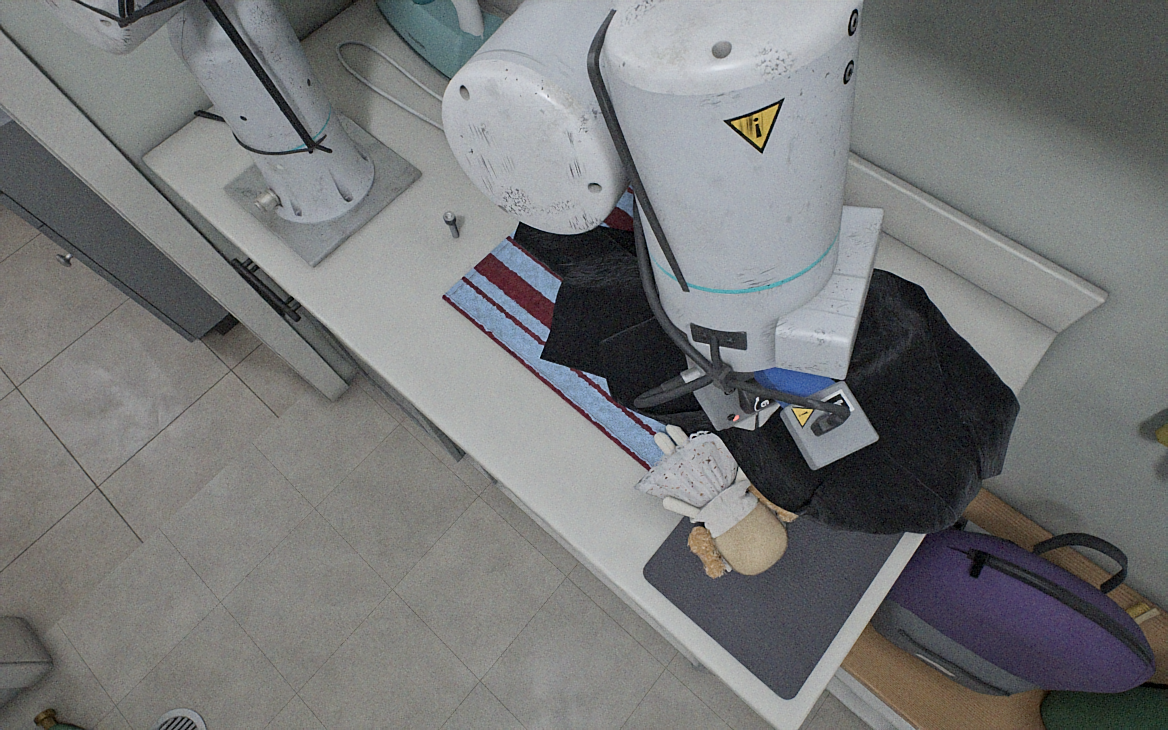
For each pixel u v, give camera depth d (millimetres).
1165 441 722
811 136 240
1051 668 778
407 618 1533
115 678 1514
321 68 1034
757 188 252
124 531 1657
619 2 250
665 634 1391
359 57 1039
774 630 658
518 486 737
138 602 1582
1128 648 715
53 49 816
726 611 668
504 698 1452
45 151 1239
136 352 1872
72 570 1623
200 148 977
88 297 1960
